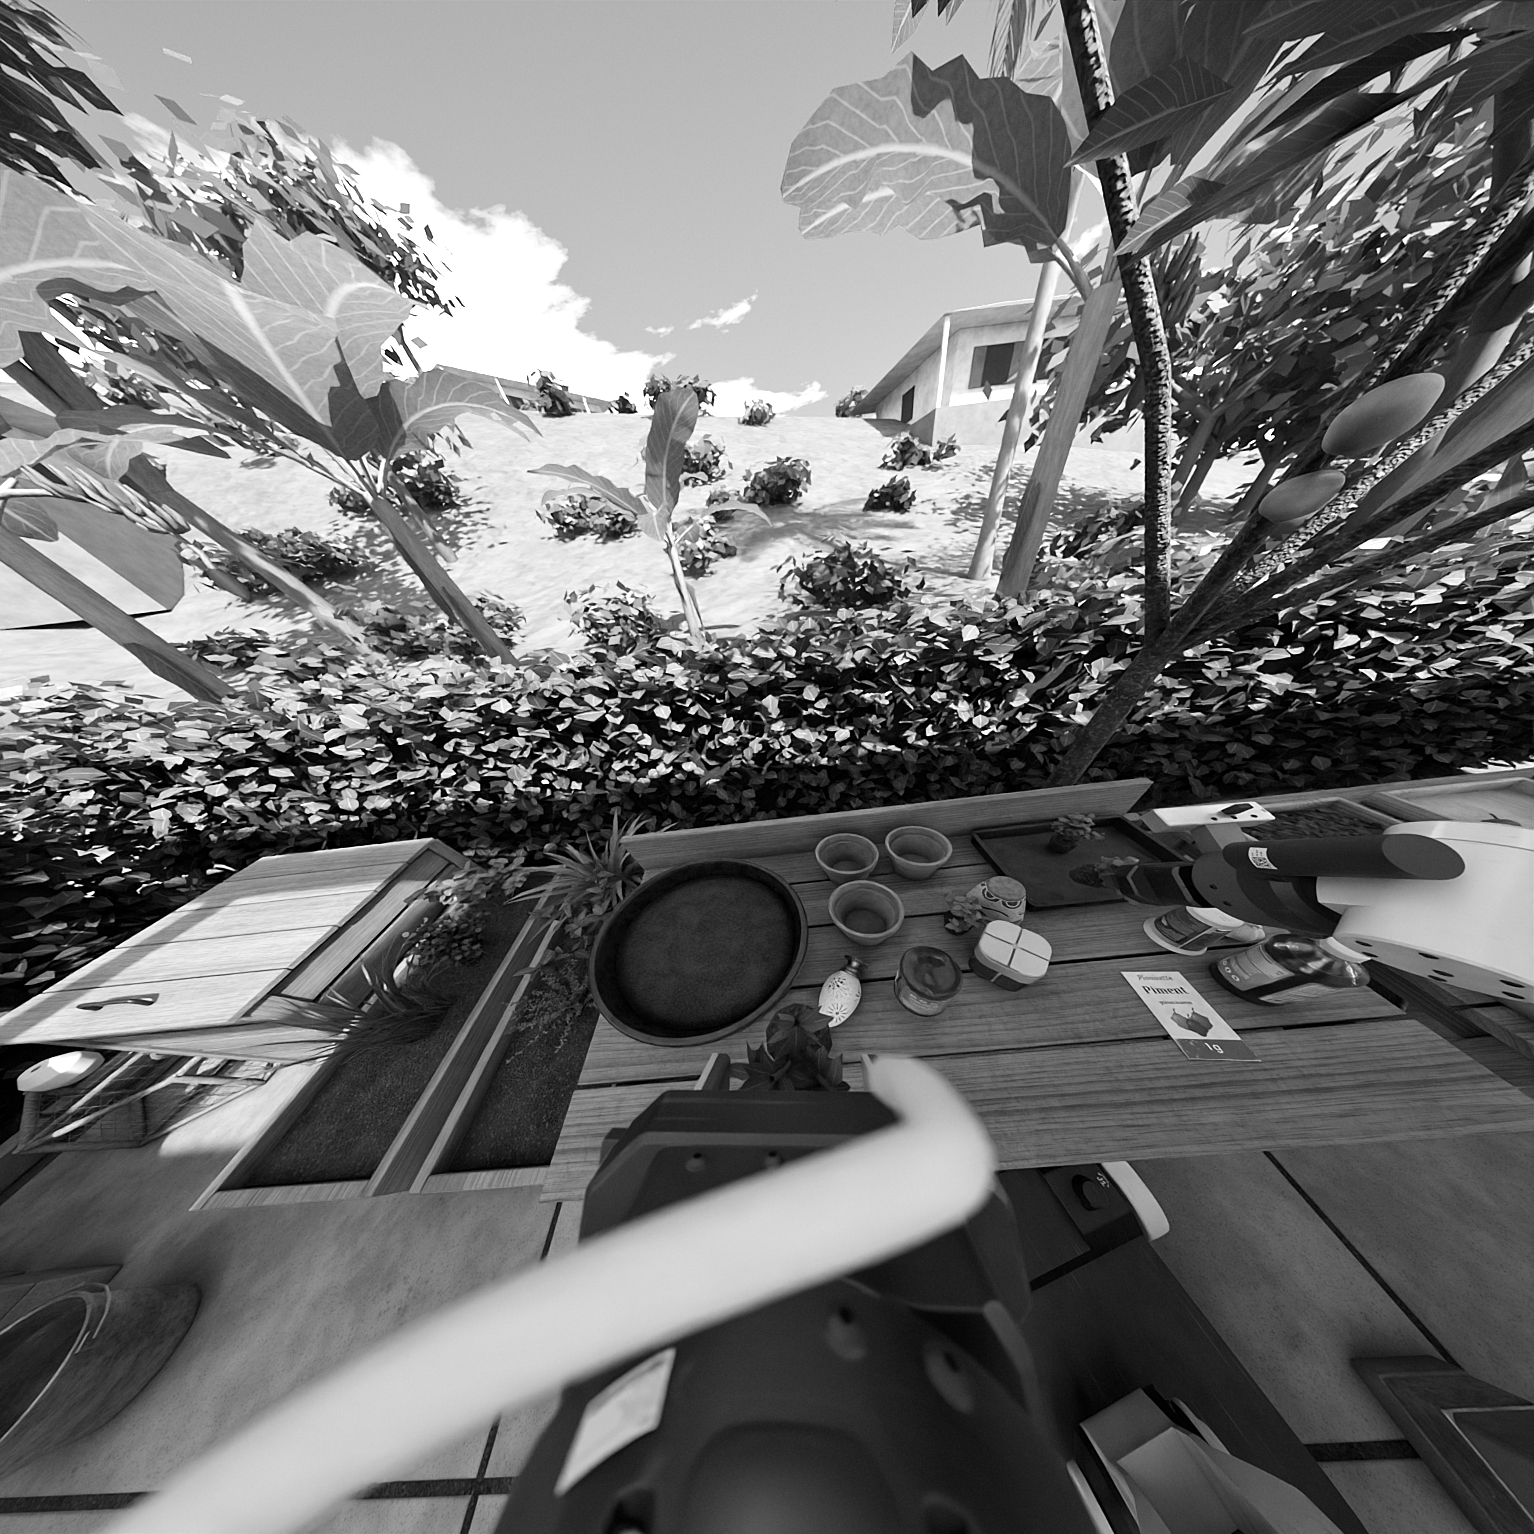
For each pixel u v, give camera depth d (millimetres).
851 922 633
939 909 641
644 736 1209
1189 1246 699
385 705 1023
